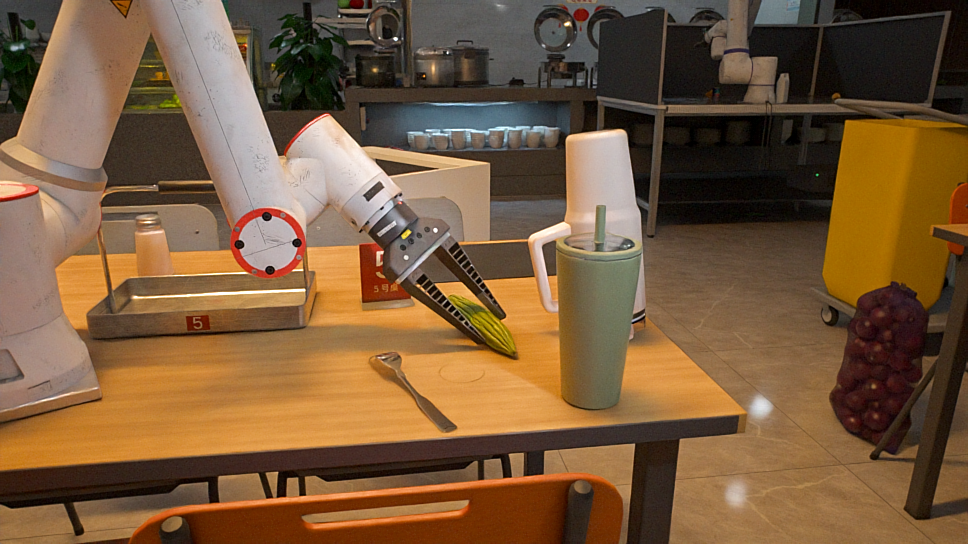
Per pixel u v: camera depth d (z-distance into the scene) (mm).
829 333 2818
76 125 766
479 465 1677
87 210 814
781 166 6034
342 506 459
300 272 1055
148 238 1099
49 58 750
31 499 1149
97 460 612
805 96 5360
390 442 644
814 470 1862
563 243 675
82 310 987
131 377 775
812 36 5421
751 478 1827
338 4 8131
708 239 4348
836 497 1746
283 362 815
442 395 734
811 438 2023
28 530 1627
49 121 756
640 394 735
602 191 827
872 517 1669
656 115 4172
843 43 5158
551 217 4972
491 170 5673
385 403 716
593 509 499
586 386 692
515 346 862
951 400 1564
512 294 1057
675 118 6226
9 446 635
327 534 471
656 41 4081
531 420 682
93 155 796
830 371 2467
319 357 829
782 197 4523
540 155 5693
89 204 812
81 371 739
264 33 8436
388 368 799
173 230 1415
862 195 2551
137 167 5267
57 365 708
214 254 1280
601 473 1853
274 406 709
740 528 1629
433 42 7077
